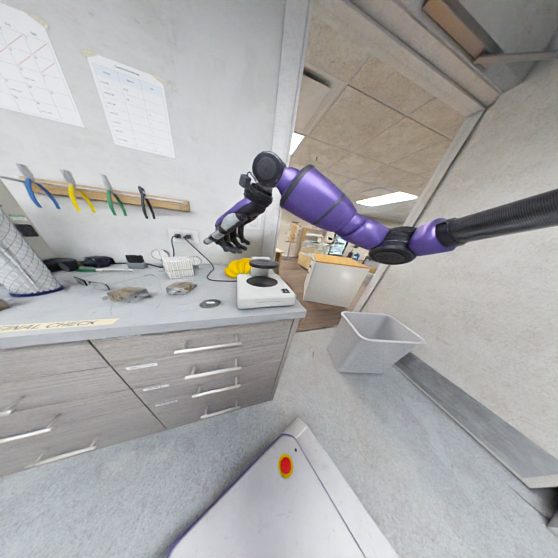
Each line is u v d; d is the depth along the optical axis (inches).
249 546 11.85
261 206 16.19
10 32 11.96
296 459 16.70
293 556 11.65
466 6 18.11
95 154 16.61
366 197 128.03
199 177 20.14
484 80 22.99
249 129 18.88
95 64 13.68
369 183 97.17
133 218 20.64
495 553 16.69
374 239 15.14
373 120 46.56
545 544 17.52
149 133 16.81
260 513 13.29
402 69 22.58
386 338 38.87
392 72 33.06
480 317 26.19
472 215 10.35
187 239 23.84
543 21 20.96
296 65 16.79
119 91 14.80
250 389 21.83
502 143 24.30
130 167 17.89
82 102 14.60
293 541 12.22
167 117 16.53
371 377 36.87
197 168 19.59
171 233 22.76
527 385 21.80
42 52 12.73
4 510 16.29
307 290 73.09
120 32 13.20
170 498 18.00
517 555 16.71
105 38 13.16
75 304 11.32
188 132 17.60
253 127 18.88
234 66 15.88
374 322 40.51
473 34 18.50
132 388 14.38
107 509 16.93
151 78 14.89
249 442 23.43
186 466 20.49
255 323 13.94
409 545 16.65
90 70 13.80
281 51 15.96
